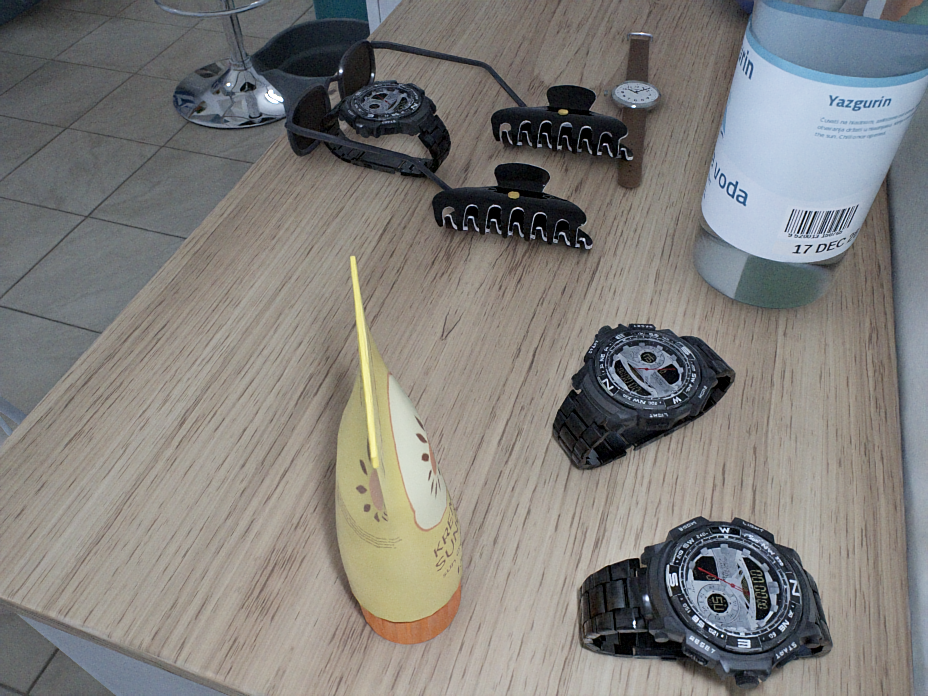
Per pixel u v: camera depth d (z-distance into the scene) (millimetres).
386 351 428
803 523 348
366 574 264
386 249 488
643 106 581
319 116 564
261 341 436
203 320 449
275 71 1767
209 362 426
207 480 373
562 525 351
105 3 2761
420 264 477
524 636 317
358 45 584
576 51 661
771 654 259
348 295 460
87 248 1817
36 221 1895
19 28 2641
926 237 428
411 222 506
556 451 379
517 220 496
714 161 416
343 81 578
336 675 308
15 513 364
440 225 487
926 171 456
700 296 451
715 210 421
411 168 540
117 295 1702
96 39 2567
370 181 539
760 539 286
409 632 304
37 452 388
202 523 357
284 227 506
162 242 1825
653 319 439
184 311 455
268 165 556
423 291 460
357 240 495
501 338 432
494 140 570
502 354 424
